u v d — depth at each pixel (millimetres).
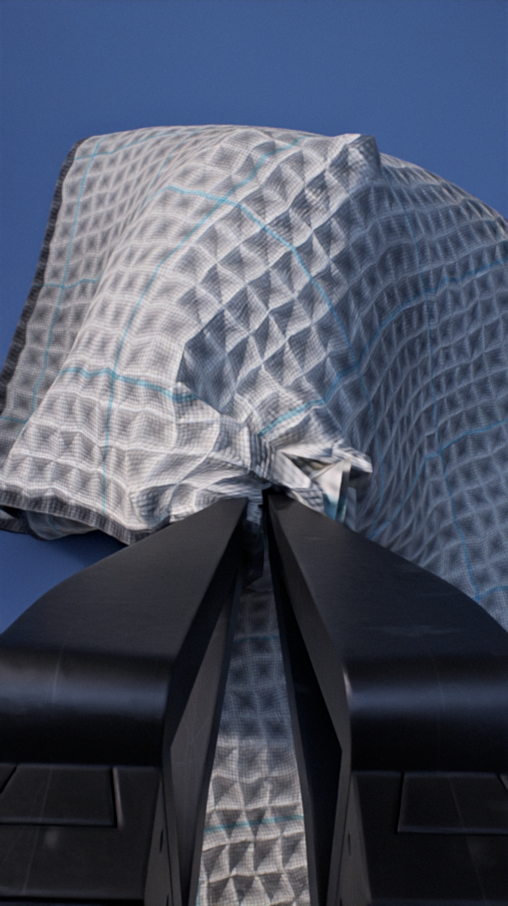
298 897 185
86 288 228
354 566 98
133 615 82
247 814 191
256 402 142
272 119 273
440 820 65
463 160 273
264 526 144
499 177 271
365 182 168
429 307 193
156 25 285
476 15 299
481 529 213
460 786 68
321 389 148
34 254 246
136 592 88
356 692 69
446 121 279
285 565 115
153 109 271
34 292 238
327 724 106
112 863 62
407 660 72
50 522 182
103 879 61
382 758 69
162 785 71
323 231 160
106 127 267
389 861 62
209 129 212
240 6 292
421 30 294
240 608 200
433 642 75
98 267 224
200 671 113
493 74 289
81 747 69
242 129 175
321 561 100
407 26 294
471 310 210
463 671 71
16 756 70
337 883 79
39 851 63
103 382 153
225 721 198
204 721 107
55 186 247
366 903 59
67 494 164
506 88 287
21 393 226
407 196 190
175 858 81
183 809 98
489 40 295
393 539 188
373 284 166
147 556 101
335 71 284
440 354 201
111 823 65
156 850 67
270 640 205
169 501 138
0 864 62
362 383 157
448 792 67
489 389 219
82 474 160
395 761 69
